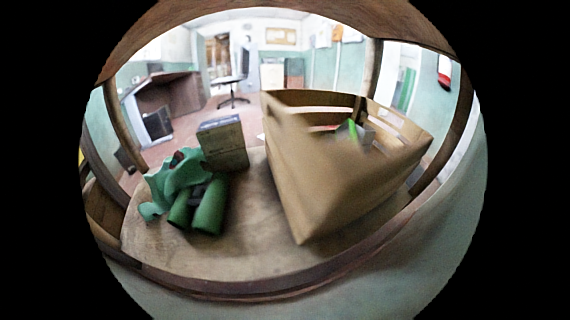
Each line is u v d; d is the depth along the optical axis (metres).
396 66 0.941
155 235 0.141
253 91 2.630
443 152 0.112
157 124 0.809
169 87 1.154
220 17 1.139
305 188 0.089
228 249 0.167
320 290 0.156
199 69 1.786
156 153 0.735
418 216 0.210
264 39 2.116
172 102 1.347
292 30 2.018
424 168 0.588
